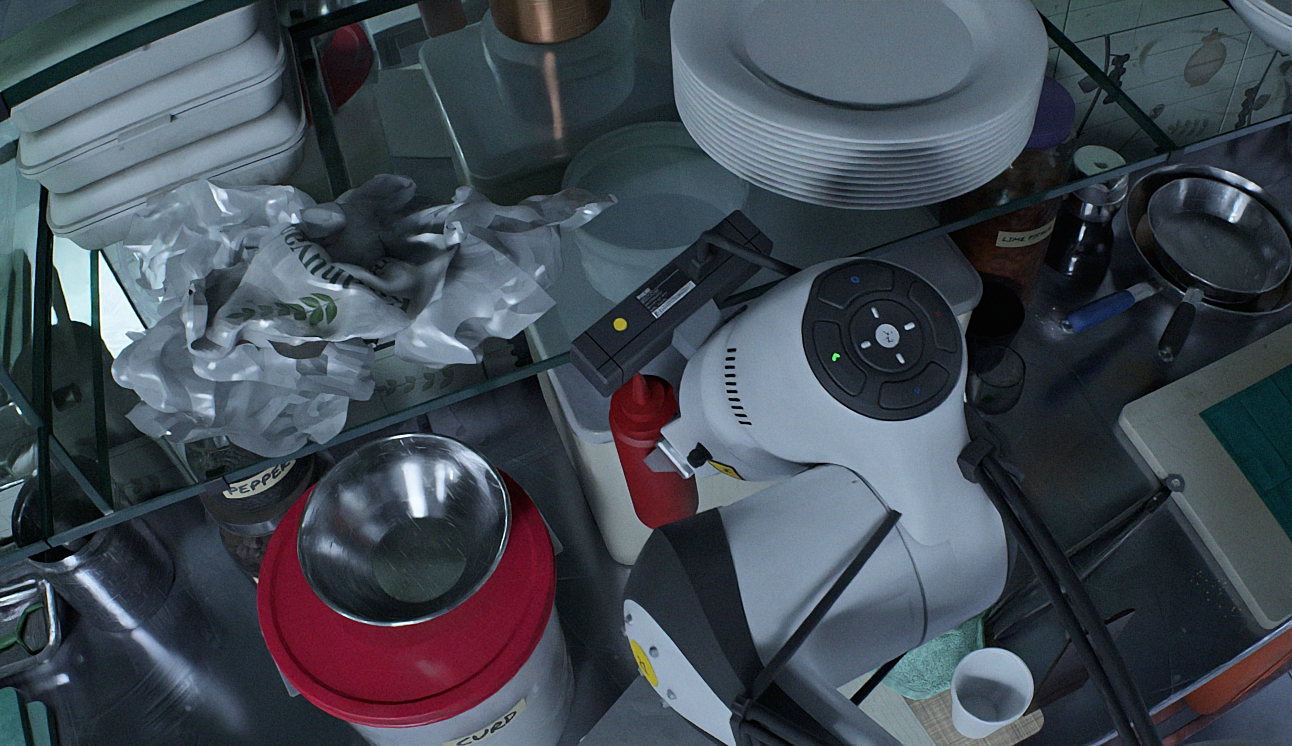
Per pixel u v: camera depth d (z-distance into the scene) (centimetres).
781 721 38.5
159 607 113.6
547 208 65.7
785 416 46.2
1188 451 118.0
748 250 54.2
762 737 38.7
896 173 65.3
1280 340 126.8
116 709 106.7
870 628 45.2
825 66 70.1
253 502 97.6
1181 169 142.6
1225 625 106.8
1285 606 105.2
